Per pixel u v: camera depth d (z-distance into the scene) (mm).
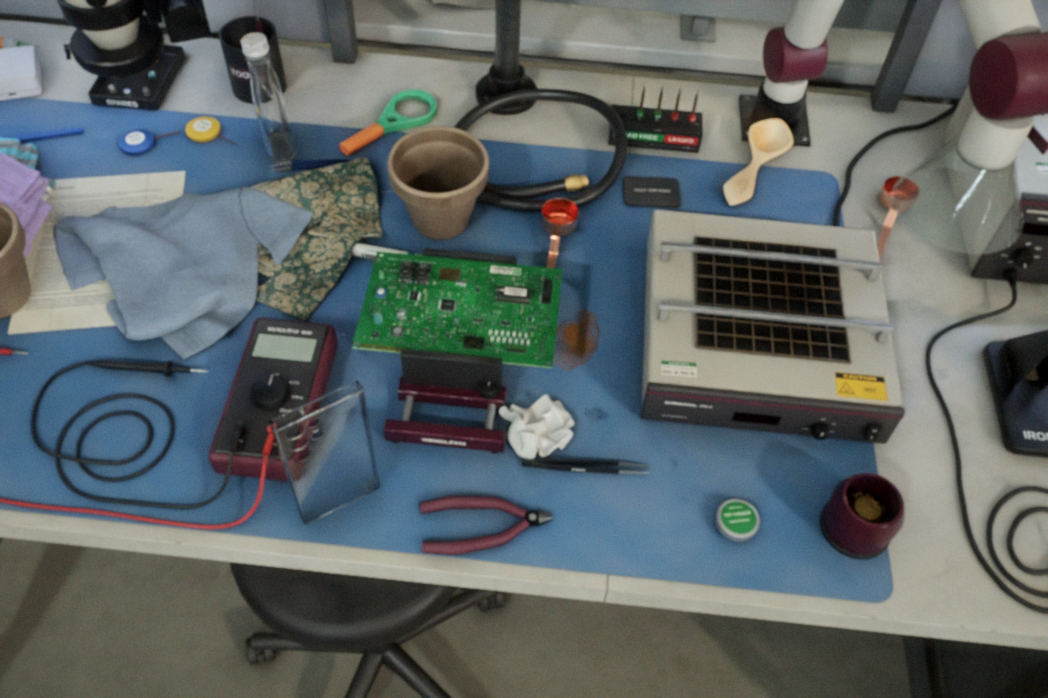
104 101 1261
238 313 1067
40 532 917
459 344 969
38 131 1236
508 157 1236
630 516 936
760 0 1307
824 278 1044
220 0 1300
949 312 1108
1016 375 1020
